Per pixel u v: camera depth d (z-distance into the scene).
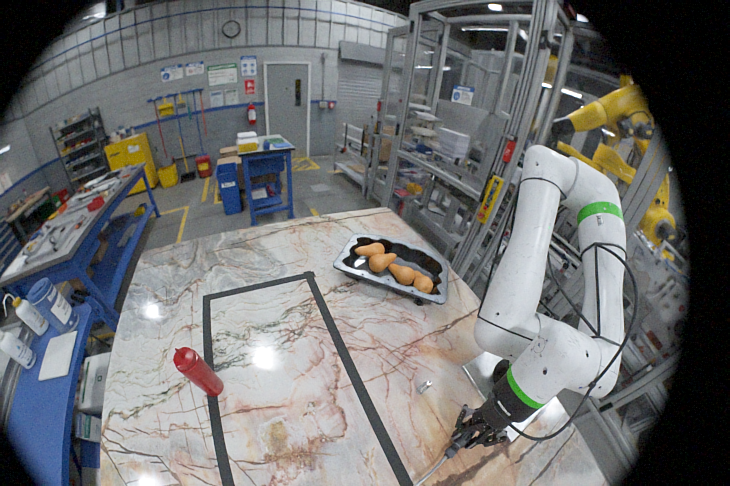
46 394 0.328
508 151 0.887
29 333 0.460
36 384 0.332
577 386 0.220
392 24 3.162
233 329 0.632
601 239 0.271
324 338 0.631
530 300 0.359
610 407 0.633
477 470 0.356
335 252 0.912
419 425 0.455
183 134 3.488
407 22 3.147
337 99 4.159
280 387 0.520
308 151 4.730
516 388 0.288
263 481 0.354
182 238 2.413
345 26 3.032
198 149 3.819
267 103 3.705
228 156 3.316
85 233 1.103
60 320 0.457
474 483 0.334
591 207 0.302
